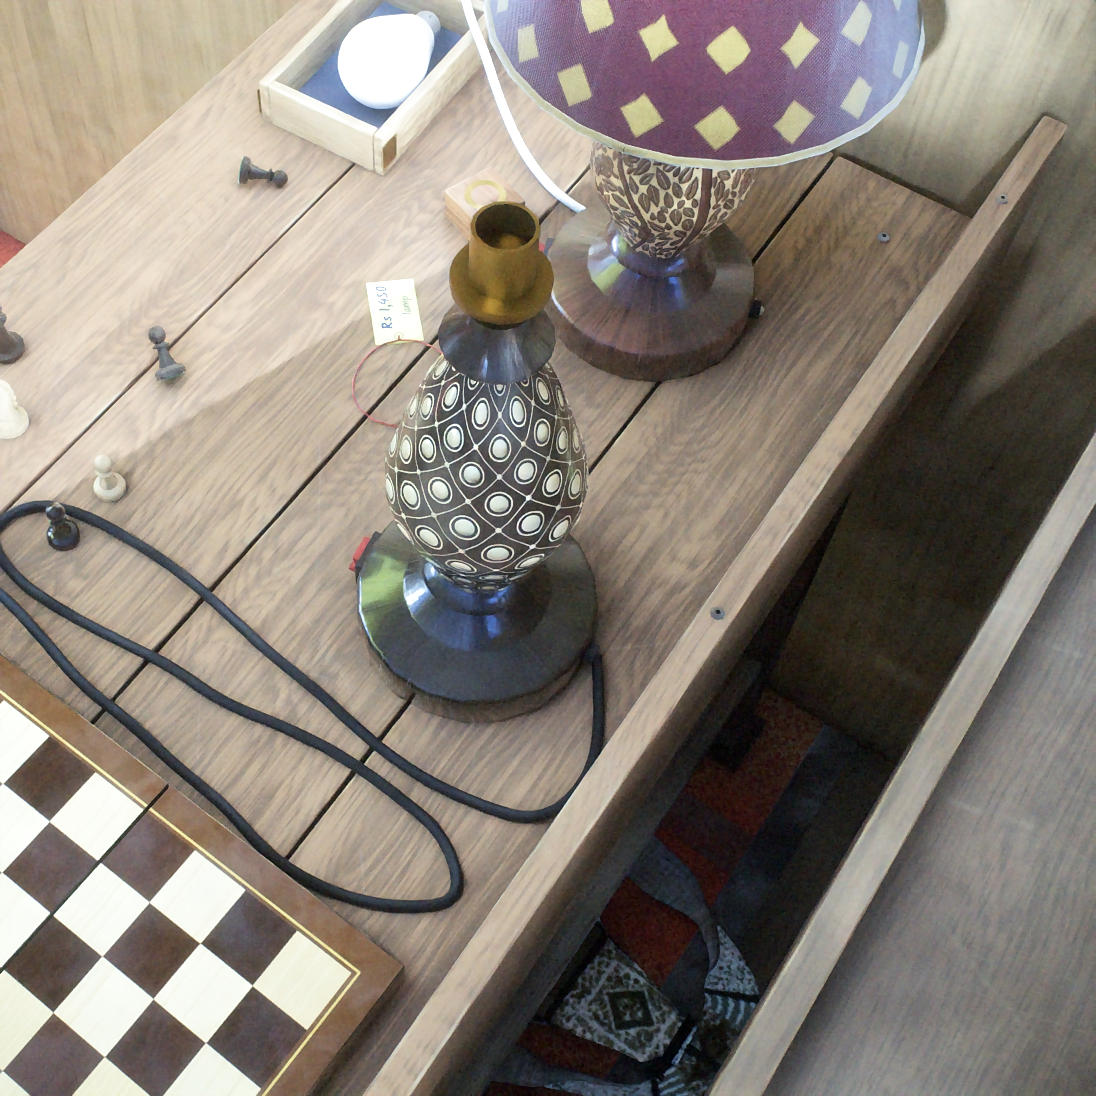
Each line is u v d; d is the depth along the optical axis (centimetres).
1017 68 95.1
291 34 111.8
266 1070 71.3
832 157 105.8
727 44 69.8
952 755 73.8
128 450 92.5
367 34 102.8
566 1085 144.6
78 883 76.0
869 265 100.5
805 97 72.0
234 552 88.8
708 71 70.7
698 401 94.6
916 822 75.1
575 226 98.3
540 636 82.3
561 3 72.7
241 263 100.3
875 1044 69.5
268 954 74.1
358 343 96.9
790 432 93.4
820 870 156.1
